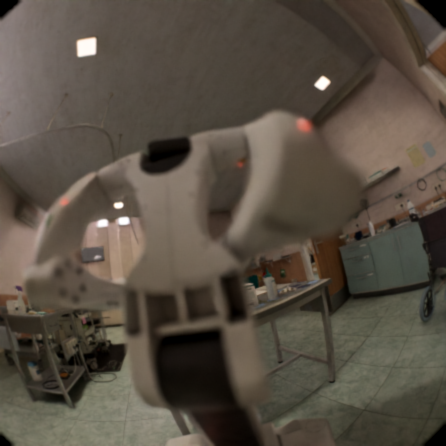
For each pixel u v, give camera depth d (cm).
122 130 192.2
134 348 20.0
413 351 47.2
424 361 32.0
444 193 93.9
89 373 118.5
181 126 217.5
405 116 119.9
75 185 34.9
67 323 137.0
